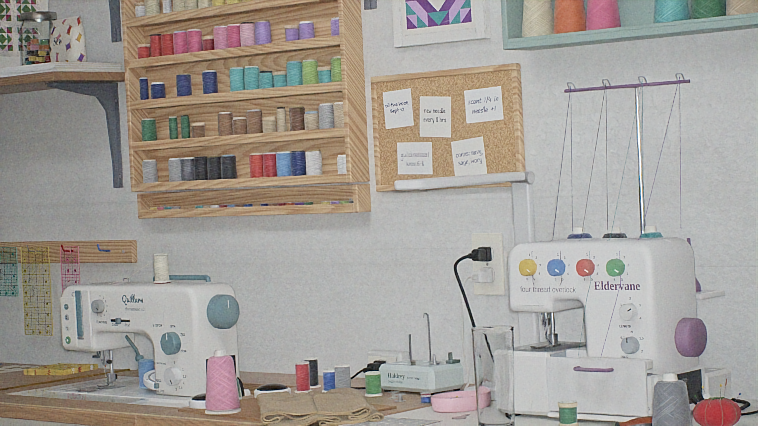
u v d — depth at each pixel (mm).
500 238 3251
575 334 3158
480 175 2990
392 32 3403
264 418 2865
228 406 3024
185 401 3268
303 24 3494
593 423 2737
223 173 3669
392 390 3262
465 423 2805
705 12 2874
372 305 3473
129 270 3942
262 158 3613
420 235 3383
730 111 2931
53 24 3893
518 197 3113
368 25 3443
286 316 3629
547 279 2809
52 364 3936
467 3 3263
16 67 3820
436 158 3332
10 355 4242
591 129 3114
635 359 2688
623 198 3077
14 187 4199
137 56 3849
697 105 2971
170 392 3341
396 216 3420
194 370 3294
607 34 2979
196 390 3294
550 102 3168
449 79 3302
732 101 2927
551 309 2815
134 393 3415
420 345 3397
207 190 3743
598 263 2744
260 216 3664
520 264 2824
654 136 3030
